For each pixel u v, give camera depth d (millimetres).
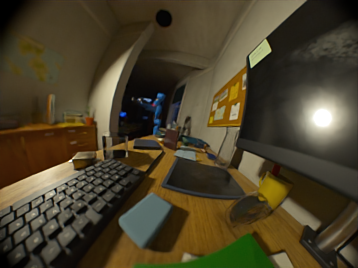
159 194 117
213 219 82
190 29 482
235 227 62
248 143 113
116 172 106
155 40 707
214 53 906
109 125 693
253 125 105
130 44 419
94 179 66
